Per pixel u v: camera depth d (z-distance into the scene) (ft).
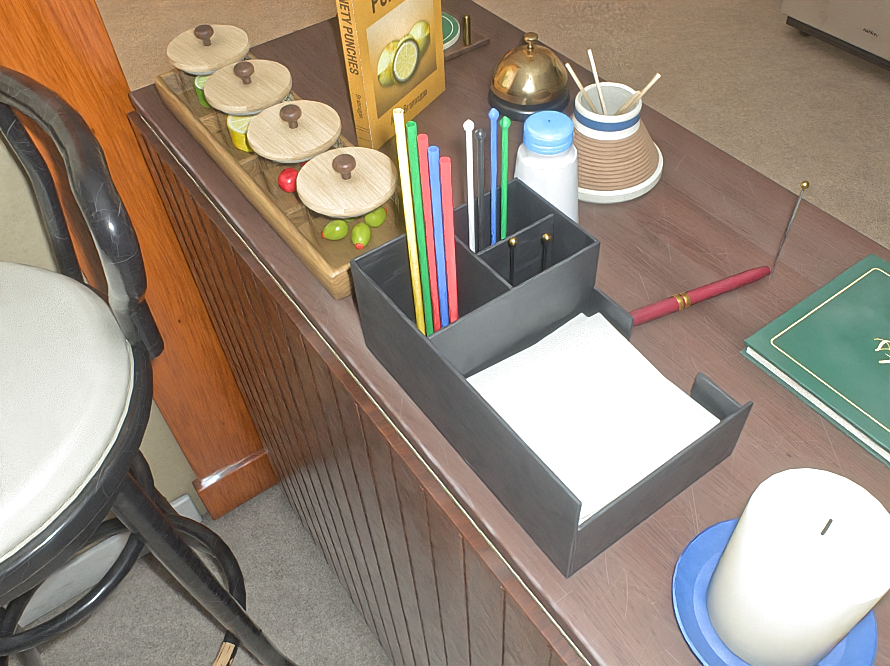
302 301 2.073
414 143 1.463
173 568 2.833
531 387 1.705
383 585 3.036
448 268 1.552
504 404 1.679
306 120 2.229
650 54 8.141
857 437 1.707
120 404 2.221
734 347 1.898
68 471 2.045
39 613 4.409
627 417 1.642
